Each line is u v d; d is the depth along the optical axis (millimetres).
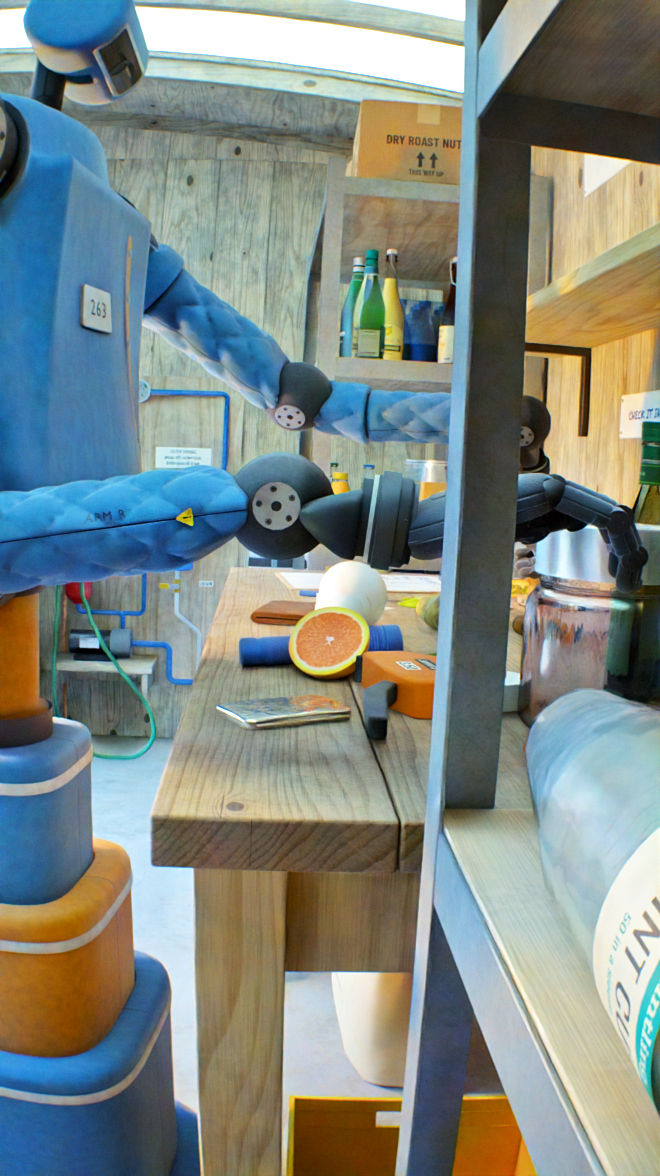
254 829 603
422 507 662
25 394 826
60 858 1001
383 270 2929
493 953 362
